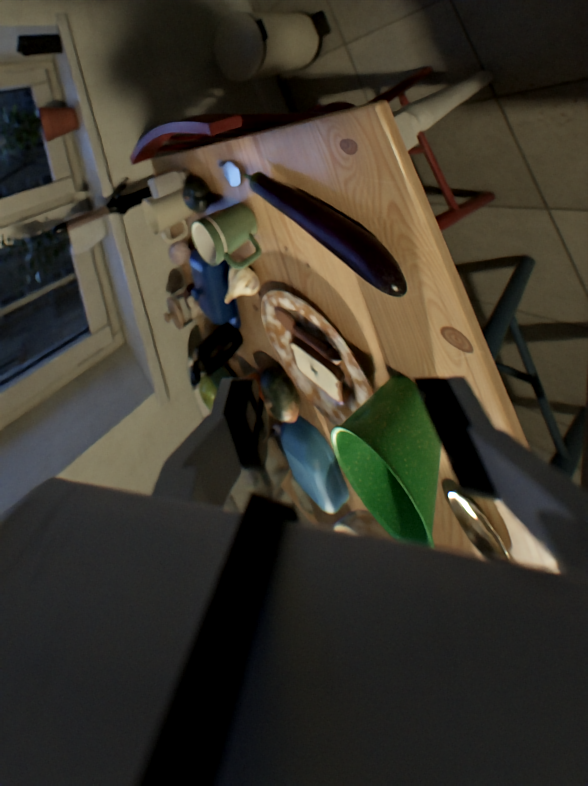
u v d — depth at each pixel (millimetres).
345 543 55
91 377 843
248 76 939
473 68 731
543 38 627
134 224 809
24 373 804
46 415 756
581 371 677
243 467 96
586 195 619
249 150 456
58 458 628
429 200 872
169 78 1005
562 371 704
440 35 773
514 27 659
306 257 399
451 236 842
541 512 55
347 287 351
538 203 682
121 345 939
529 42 644
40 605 62
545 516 54
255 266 505
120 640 53
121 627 55
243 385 107
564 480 58
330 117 325
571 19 591
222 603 51
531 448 775
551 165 653
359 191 313
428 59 805
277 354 471
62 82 997
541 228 686
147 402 709
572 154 624
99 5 942
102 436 647
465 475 73
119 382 790
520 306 745
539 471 60
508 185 719
